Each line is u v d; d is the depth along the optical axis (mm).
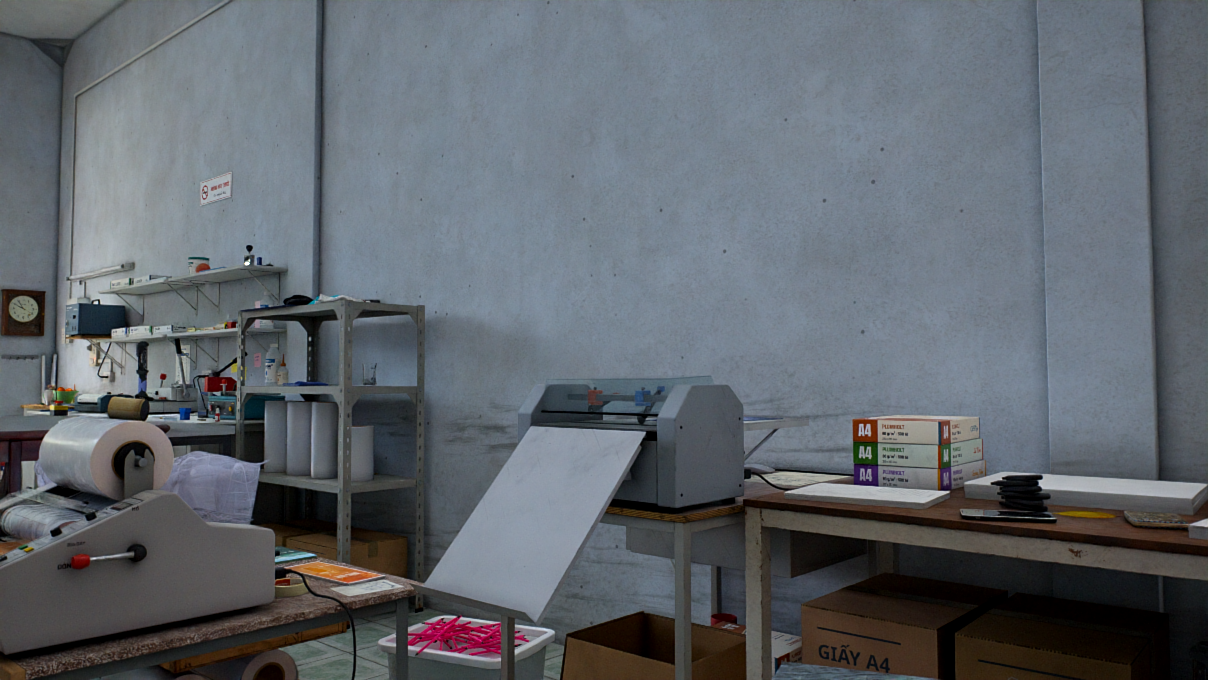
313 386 3904
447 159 3927
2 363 7060
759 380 2824
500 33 3719
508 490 1967
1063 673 1657
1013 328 2316
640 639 2408
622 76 3256
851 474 2558
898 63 2551
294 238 4712
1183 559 1397
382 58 4293
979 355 2372
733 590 2861
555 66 3492
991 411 2346
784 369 2765
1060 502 1825
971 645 1766
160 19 6114
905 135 2530
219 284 5367
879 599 2062
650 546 2497
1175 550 1401
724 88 2952
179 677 2070
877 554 2499
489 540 1870
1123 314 2112
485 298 3723
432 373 3945
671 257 3076
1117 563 1459
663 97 3124
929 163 2481
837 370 2646
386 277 4206
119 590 1742
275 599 2075
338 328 4469
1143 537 1452
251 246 4868
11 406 7095
